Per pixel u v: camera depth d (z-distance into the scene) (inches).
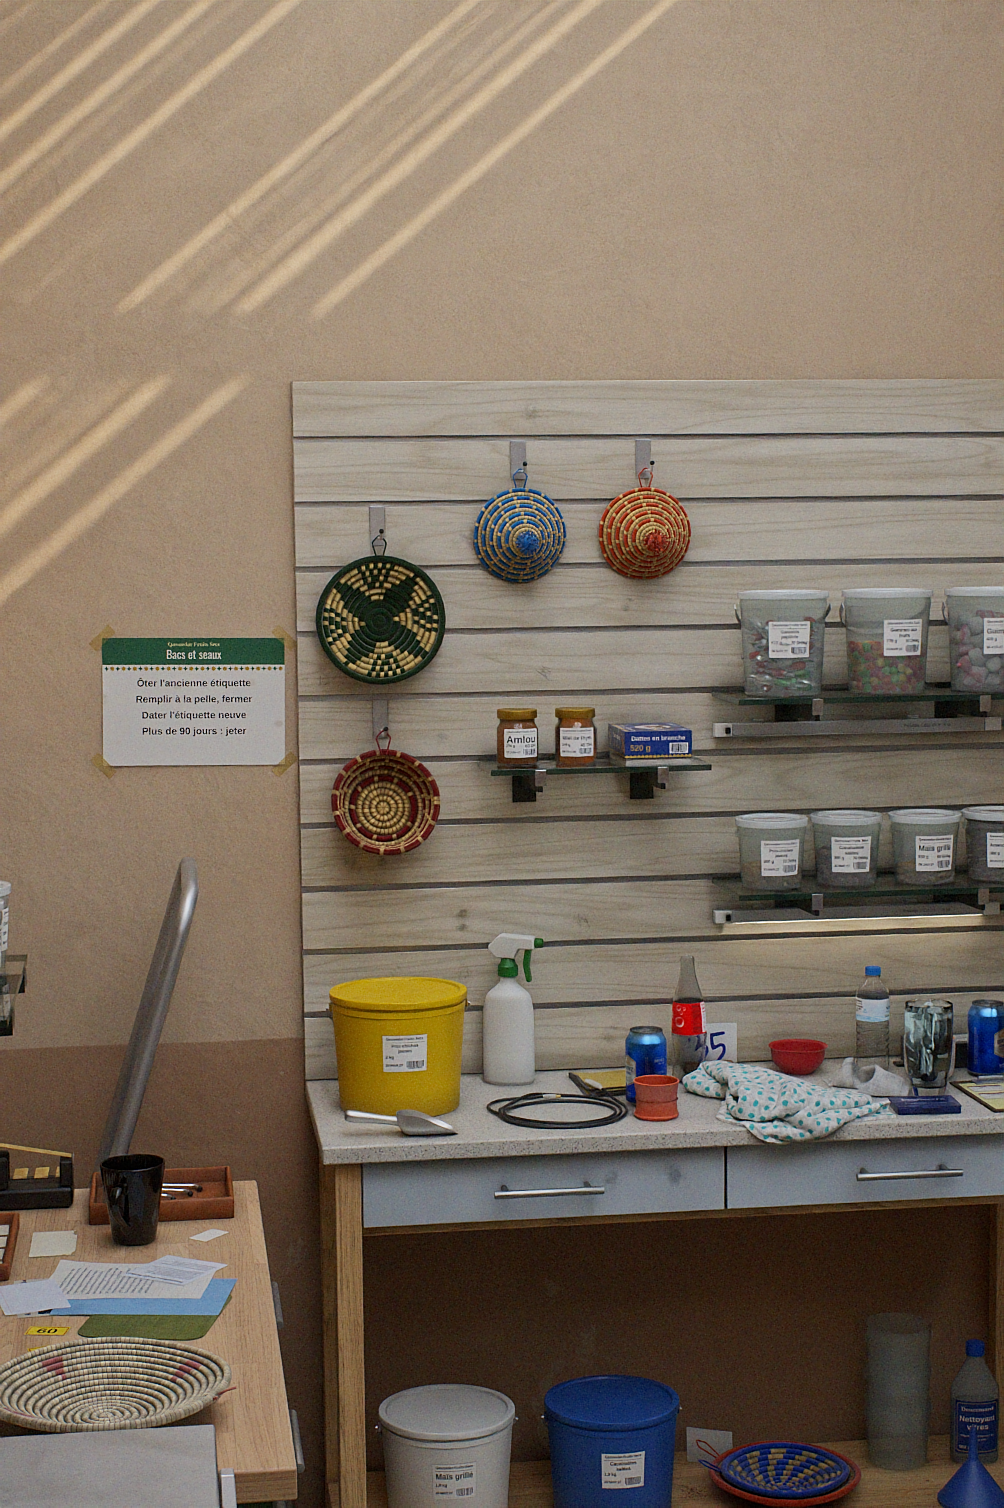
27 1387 105.49
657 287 160.08
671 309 160.34
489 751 160.71
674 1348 167.14
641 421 160.01
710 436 161.17
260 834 159.91
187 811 159.15
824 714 163.58
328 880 160.06
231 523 157.80
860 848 158.29
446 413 158.22
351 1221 146.02
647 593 161.15
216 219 155.80
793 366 161.82
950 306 162.92
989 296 163.23
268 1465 99.51
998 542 164.11
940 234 162.37
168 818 159.03
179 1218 133.79
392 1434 152.61
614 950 163.15
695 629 162.27
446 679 159.86
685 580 161.42
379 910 160.71
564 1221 148.73
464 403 158.31
